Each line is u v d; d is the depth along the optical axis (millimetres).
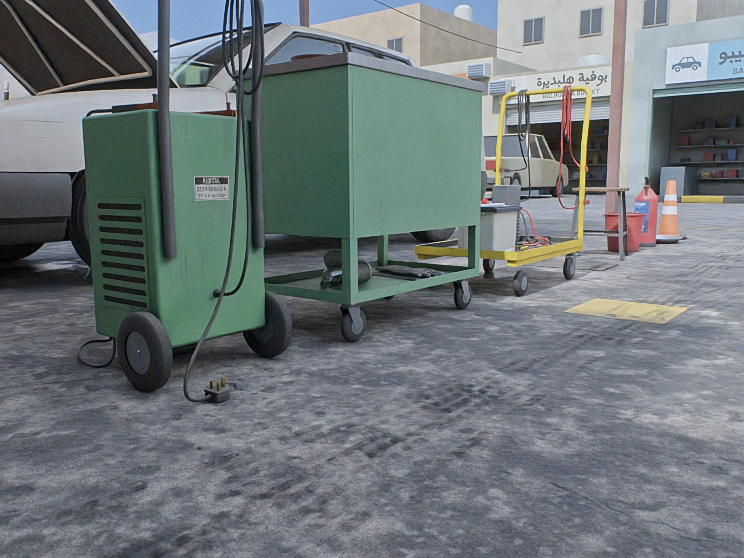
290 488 1004
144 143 1419
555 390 1469
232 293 1541
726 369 1629
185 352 1809
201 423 1276
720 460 1097
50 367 1677
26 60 3751
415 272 2251
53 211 2704
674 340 1922
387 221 1927
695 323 2151
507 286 2935
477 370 1625
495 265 3668
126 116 1449
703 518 909
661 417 1300
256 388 1498
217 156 1551
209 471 1069
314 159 1847
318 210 1861
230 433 1229
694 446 1154
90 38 3290
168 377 1442
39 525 900
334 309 2435
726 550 831
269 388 1500
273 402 1403
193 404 1389
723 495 977
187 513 934
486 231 2700
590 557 815
